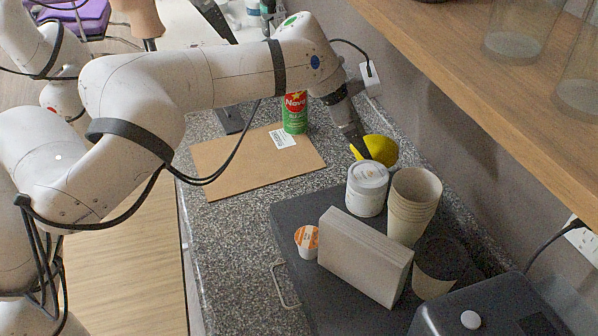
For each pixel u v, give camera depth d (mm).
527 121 368
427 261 615
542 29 491
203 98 547
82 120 1054
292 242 771
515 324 401
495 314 409
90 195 439
